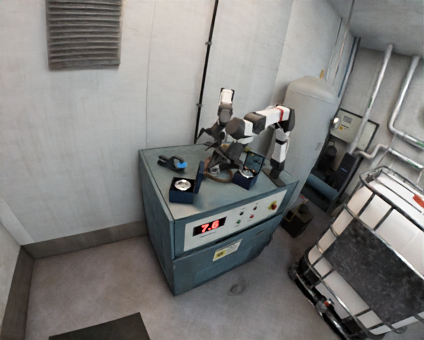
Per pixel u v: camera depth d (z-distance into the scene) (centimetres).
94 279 109.7
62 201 97.8
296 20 110.2
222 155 61.7
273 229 129.1
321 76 121.2
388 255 65.6
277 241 182.7
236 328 100.0
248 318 107.6
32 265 95.1
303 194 275.3
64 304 83.5
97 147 95.8
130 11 61.2
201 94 110.4
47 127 70.7
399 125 165.0
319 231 203.8
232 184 89.5
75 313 81.6
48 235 101.6
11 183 68.7
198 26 84.1
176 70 95.9
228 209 78.1
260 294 126.8
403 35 96.7
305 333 95.4
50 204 92.8
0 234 68.1
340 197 266.4
